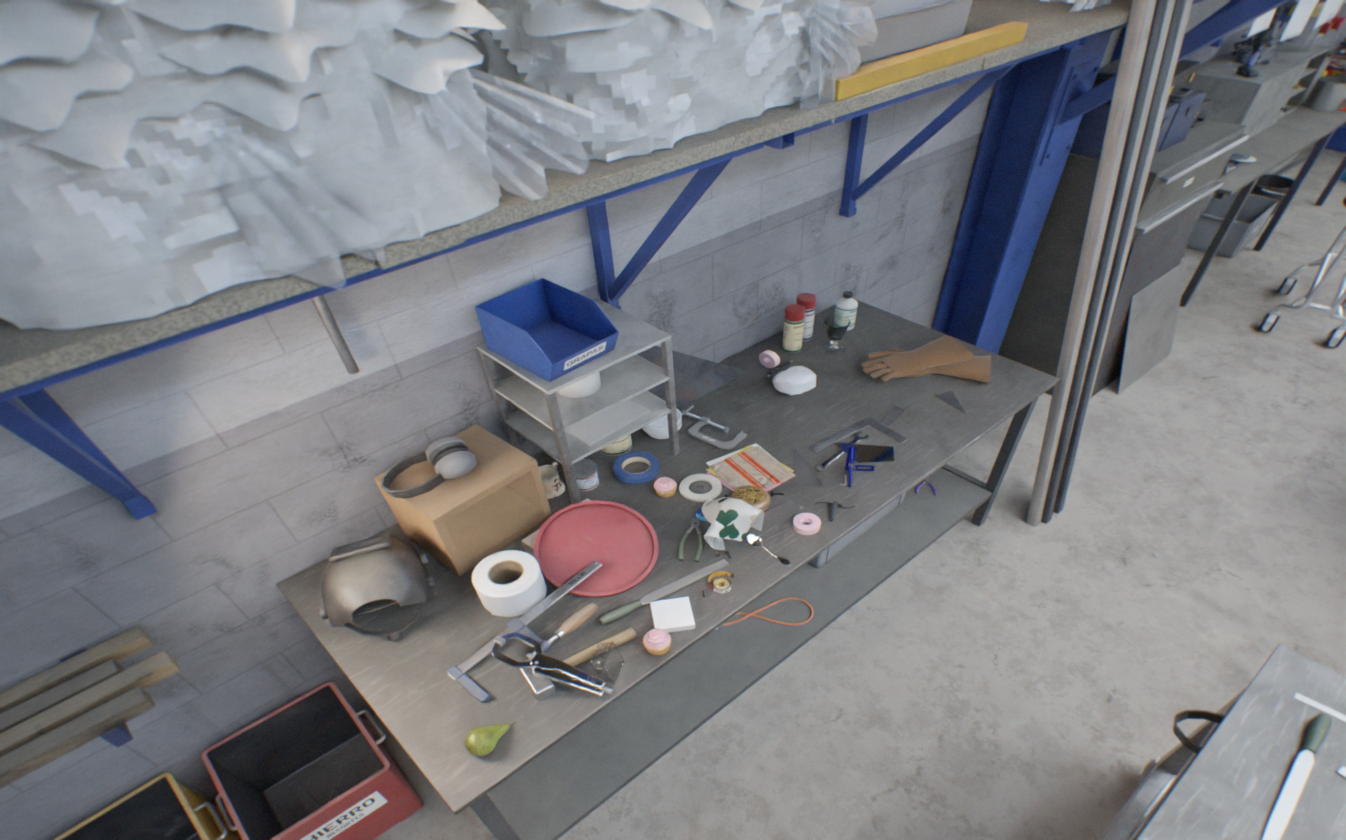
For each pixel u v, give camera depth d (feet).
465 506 6.011
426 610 6.163
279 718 7.141
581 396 6.531
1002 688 8.411
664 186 6.752
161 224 2.615
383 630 6.023
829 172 8.162
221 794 6.496
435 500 5.996
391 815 7.162
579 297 6.137
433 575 6.447
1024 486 10.868
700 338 8.357
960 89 8.864
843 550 9.064
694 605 6.115
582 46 3.472
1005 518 10.397
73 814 6.473
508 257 6.107
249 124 2.618
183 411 5.116
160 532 5.510
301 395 5.616
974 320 11.900
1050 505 10.034
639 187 4.123
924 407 8.018
